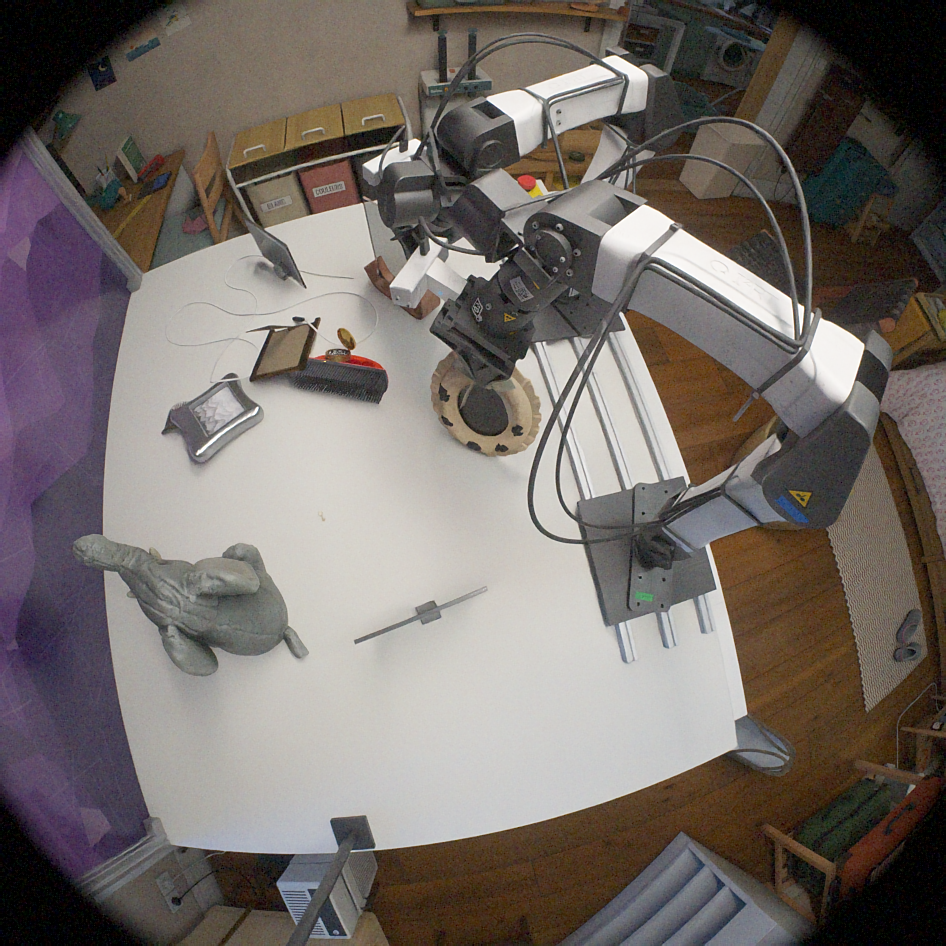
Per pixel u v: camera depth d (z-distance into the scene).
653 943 0.839
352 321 0.745
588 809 1.259
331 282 0.773
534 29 1.111
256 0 0.730
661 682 0.580
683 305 0.235
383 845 0.504
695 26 2.169
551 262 0.274
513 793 0.533
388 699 0.572
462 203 0.308
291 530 0.638
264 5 0.765
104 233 0.626
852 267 2.074
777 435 0.297
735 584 1.493
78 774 0.379
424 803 0.527
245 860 1.148
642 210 0.240
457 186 0.392
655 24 2.252
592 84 0.305
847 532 1.545
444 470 0.668
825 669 1.381
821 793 1.209
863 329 1.048
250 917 0.855
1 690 0.302
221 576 0.439
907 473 1.559
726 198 2.154
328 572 0.622
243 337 0.738
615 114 0.358
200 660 0.421
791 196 2.150
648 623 0.606
